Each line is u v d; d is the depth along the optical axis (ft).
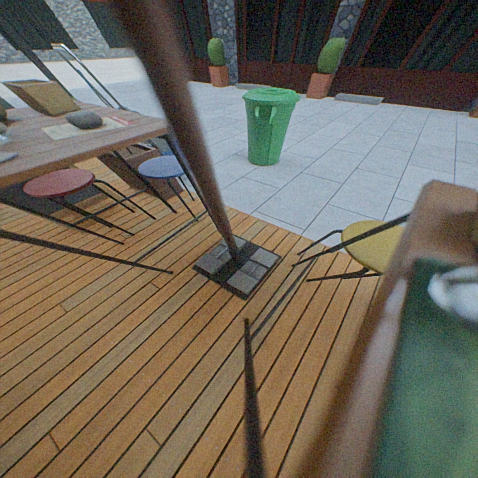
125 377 1.857
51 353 1.996
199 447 1.539
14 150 0.835
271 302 2.395
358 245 1.433
